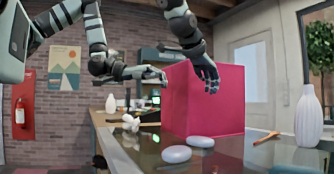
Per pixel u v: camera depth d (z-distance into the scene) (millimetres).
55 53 2662
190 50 458
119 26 3127
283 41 2411
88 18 605
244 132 718
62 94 2684
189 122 631
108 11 3058
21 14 377
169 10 414
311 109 434
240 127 711
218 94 681
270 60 2652
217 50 3832
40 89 2542
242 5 2991
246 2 2874
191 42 456
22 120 2255
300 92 2182
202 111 648
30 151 2397
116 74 534
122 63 547
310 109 435
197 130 639
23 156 2337
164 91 836
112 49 3036
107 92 2985
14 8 327
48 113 2574
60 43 2707
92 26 601
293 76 2288
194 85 644
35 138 2454
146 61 3276
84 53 2862
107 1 3055
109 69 547
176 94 716
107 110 1619
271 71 2633
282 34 2425
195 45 454
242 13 3177
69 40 2770
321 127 420
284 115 2391
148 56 3027
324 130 1829
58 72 2670
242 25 3185
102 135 683
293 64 2289
